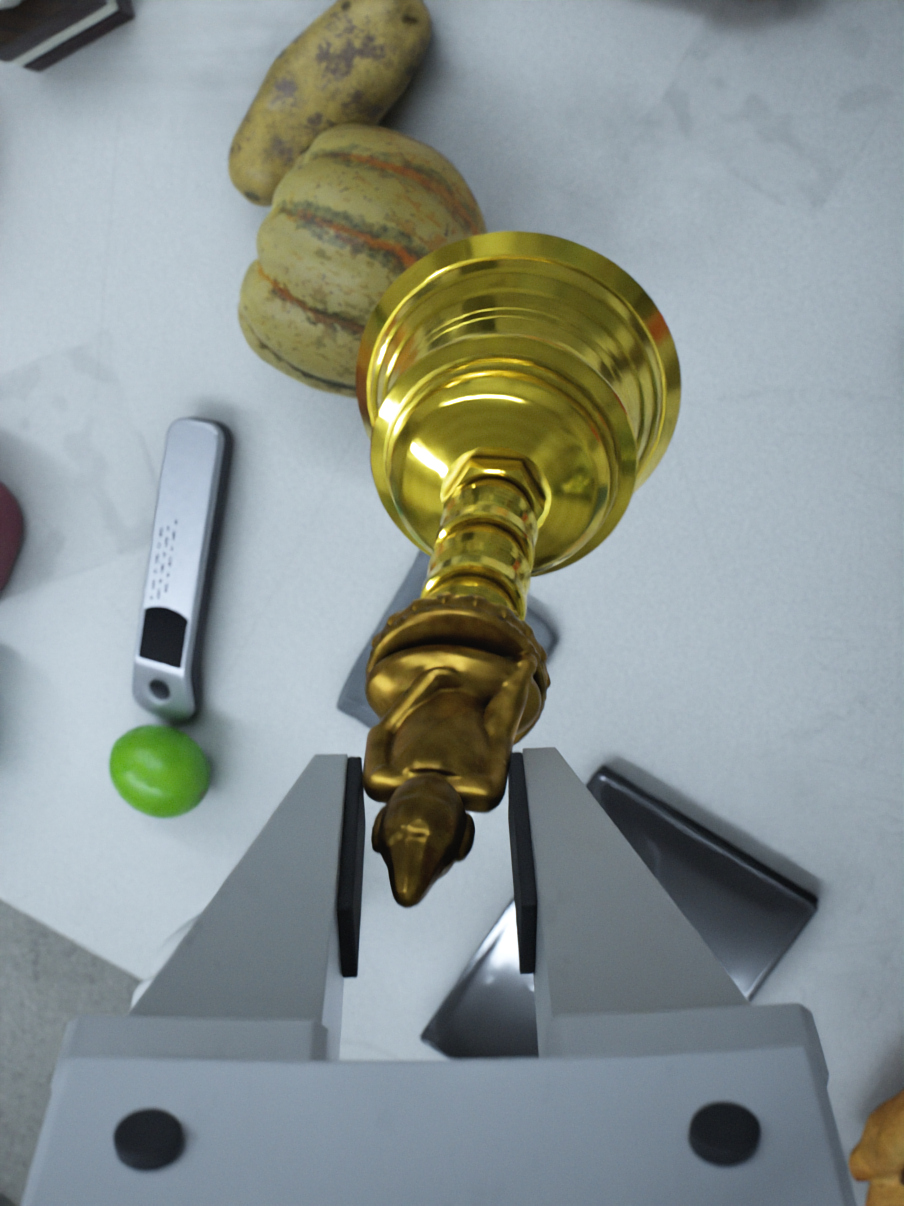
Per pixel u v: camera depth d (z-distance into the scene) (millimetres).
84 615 607
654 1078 114
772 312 477
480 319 292
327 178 452
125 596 597
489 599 220
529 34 507
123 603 598
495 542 237
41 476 612
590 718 515
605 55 496
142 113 579
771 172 473
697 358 490
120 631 600
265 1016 147
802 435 475
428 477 275
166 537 568
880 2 451
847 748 474
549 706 522
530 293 296
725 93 478
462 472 268
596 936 154
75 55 591
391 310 317
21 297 610
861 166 460
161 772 556
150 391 586
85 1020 145
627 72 493
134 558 594
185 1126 115
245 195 534
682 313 491
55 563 611
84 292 596
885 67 453
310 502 558
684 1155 106
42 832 625
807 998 483
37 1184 111
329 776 193
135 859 604
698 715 497
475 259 306
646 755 506
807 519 476
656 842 495
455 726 195
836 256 466
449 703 200
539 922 163
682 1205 101
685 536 496
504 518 245
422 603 211
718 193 482
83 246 595
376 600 549
